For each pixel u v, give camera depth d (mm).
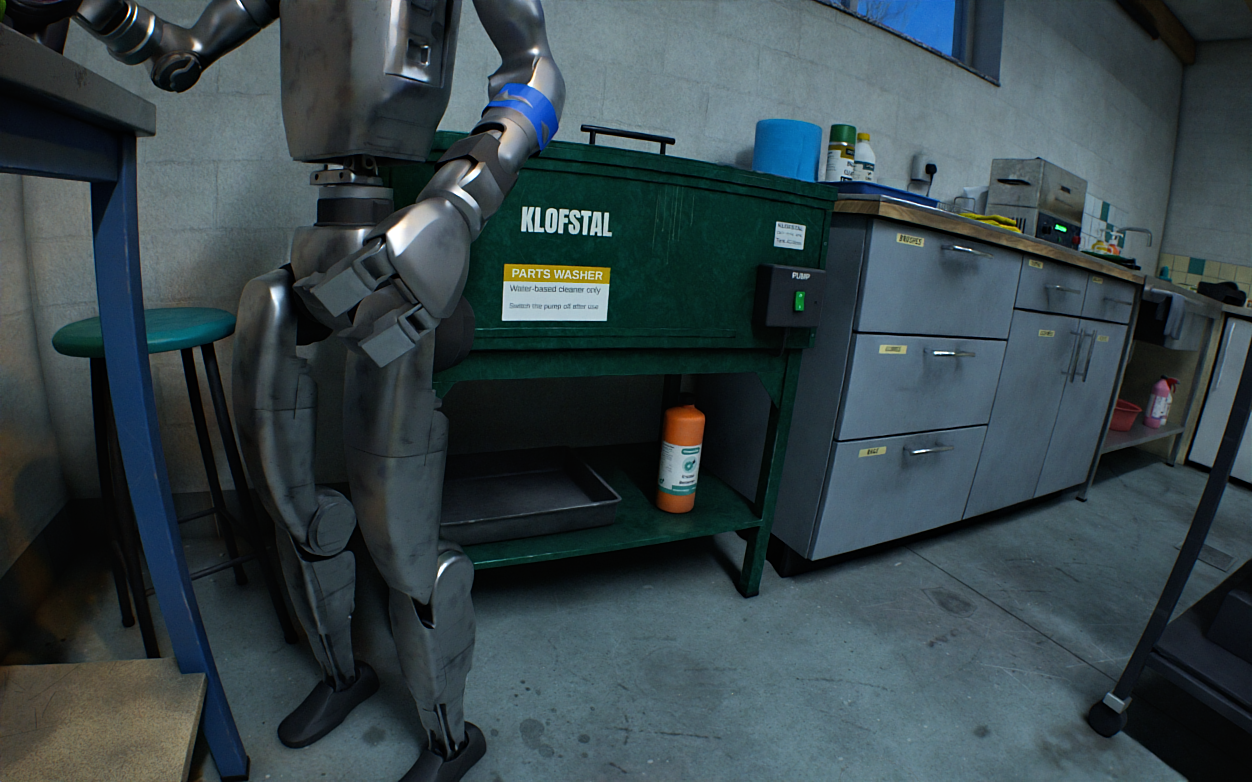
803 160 1375
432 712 716
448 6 539
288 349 647
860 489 1289
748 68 1489
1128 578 1400
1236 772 710
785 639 1165
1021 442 1563
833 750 873
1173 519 1810
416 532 604
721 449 1622
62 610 931
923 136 1814
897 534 1412
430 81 547
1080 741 846
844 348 1174
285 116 555
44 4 301
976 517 1721
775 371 1141
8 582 825
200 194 1073
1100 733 855
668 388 1596
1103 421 1818
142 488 543
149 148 995
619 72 1360
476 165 458
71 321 1022
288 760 750
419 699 708
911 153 1814
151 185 1020
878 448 1271
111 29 450
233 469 883
